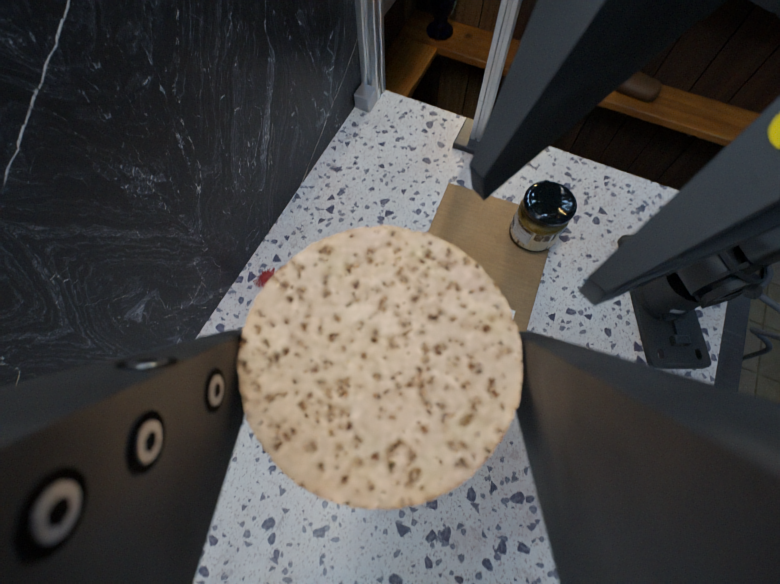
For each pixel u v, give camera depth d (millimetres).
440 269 92
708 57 974
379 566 417
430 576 414
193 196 408
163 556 58
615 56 90
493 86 533
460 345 87
